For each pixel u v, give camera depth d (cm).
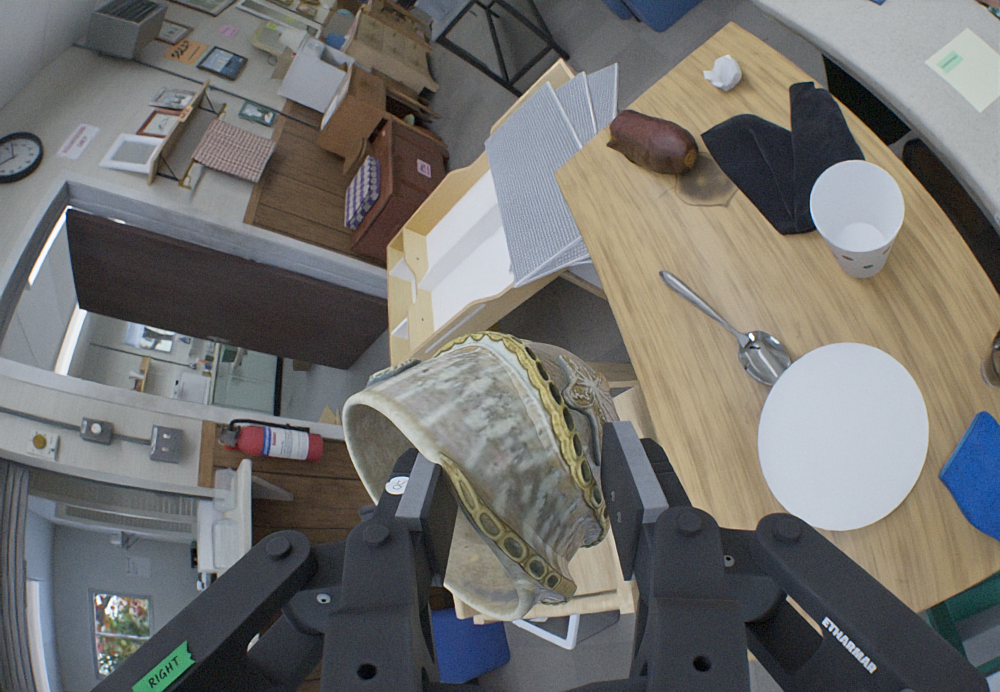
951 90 17.9
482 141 224.8
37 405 81.9
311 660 6.1
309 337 254.1
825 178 24.8
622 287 49.4
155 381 399.9
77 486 122.0
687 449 38.8
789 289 33.5
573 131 83.7
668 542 6.1
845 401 27.4
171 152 161.0
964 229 53.4
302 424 152.6
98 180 124.8
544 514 9.9
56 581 215.7
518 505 9.5
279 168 209.7
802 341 31.8
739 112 39.6
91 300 172.5
